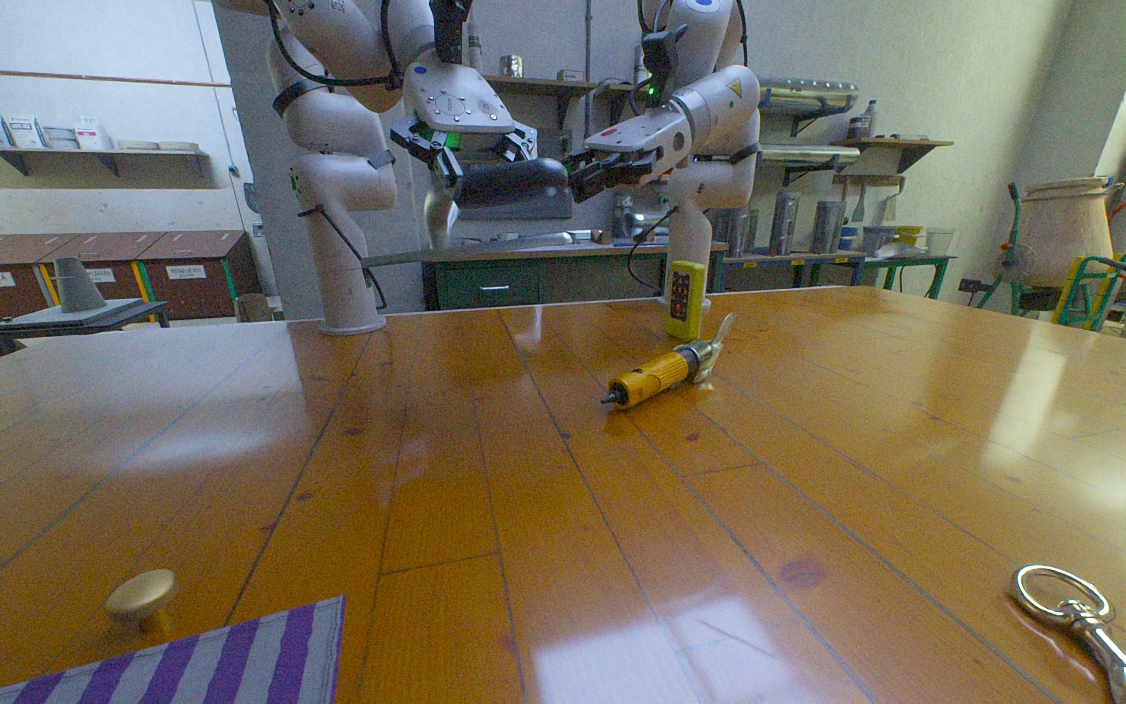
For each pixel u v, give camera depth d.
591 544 0.322
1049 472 0.405
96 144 4.061
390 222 1.909
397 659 0.242
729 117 0.548
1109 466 0.413
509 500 0.370
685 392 0.574
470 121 0.447
